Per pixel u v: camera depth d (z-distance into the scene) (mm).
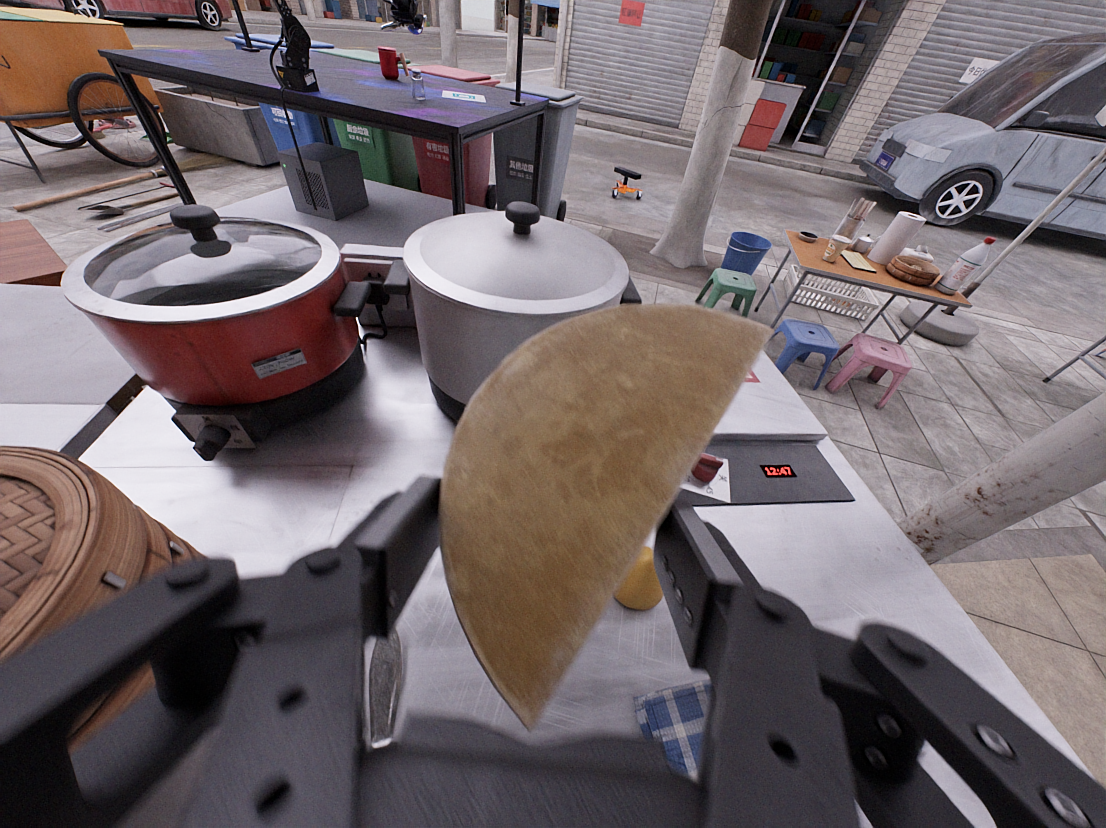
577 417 112
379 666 330
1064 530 1543
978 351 2547
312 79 1464
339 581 63
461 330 404
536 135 2265
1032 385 2321
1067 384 2385
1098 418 447
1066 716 1068
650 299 2490
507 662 81
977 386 2238
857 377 2145
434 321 419
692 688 346
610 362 124
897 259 1915
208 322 366
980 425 1972
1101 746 1027
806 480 543
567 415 112
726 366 122
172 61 1562
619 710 335
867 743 59
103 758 53
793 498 518
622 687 347
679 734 322
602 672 353
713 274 2350
